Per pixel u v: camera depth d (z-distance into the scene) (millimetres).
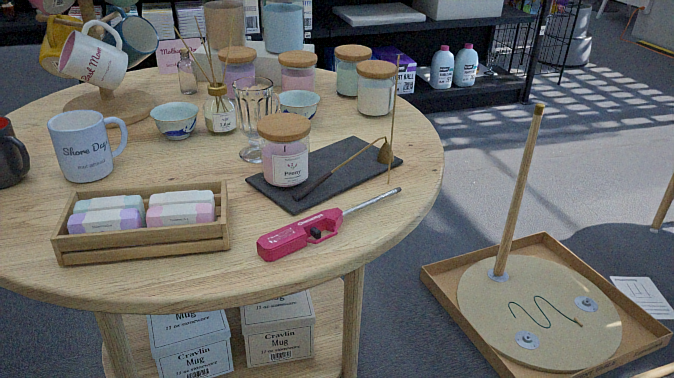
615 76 3595
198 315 1094
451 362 1488
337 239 732
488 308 1644
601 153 2611
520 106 3100
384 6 2839
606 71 3680
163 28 2300
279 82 1218
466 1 2720
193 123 969
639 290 1763
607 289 1724
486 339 1536
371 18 2611
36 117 1047
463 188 2295
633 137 2777
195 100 1141
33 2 873
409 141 998
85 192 732
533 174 2415
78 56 904
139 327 1234
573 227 2065
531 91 3313
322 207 799
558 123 2906
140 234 659
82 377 1415
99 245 656
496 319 1605
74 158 810
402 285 1756
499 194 2260
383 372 1453
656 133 2827
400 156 945
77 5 2471
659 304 1708
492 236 2001
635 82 3502
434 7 2717
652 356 1525
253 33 2439
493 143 2676
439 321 1621
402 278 1786
